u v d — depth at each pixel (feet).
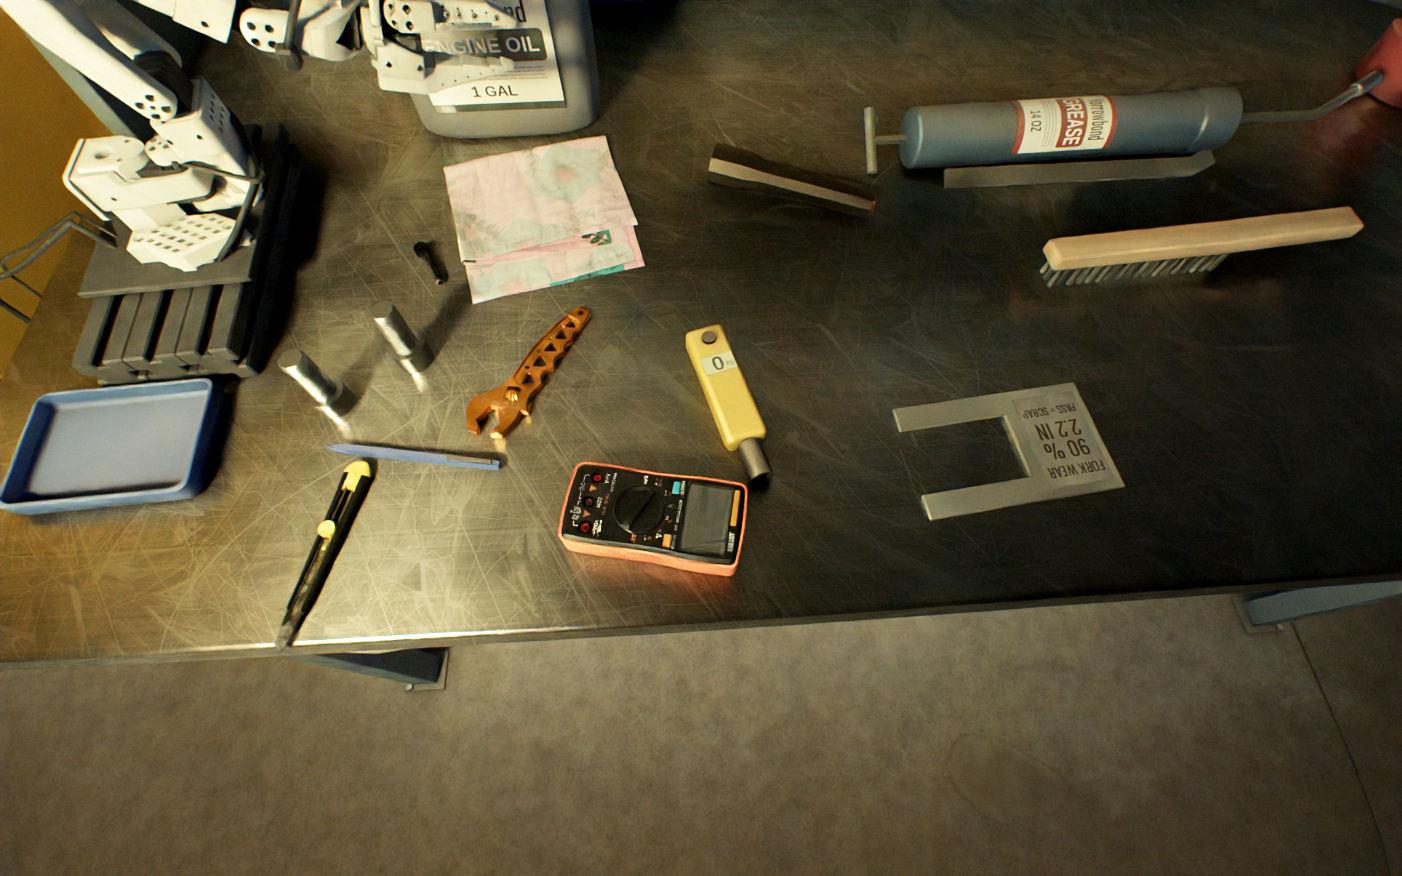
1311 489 1.561
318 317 1.764
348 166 2.032
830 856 3.586
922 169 2.050
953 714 3.926
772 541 1.490
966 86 2.242
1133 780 3.769
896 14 2.432
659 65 2.275
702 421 1.629
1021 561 1.473
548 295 1.805
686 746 3.834
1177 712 3.940
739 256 1.876
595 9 2.426
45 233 1.702
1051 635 4.144
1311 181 2.049
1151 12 2.460
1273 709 3.951
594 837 3.616
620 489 1.445
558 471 1.564
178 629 1.385
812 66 2.282
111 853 3.545
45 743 3.790
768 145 2.092
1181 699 3.974
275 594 1.421
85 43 1.202
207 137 1.442
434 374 1.684
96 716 3.864
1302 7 2.504
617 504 1.427
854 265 1.865
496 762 3.783
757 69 2.270
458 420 1.624
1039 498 1.530
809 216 1.951
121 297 1.652
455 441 1.597
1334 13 2.496
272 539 1.478
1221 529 1.512
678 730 3.874
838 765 3.795
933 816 3.678
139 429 1.588
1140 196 2.008
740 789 3.734
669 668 4.035
